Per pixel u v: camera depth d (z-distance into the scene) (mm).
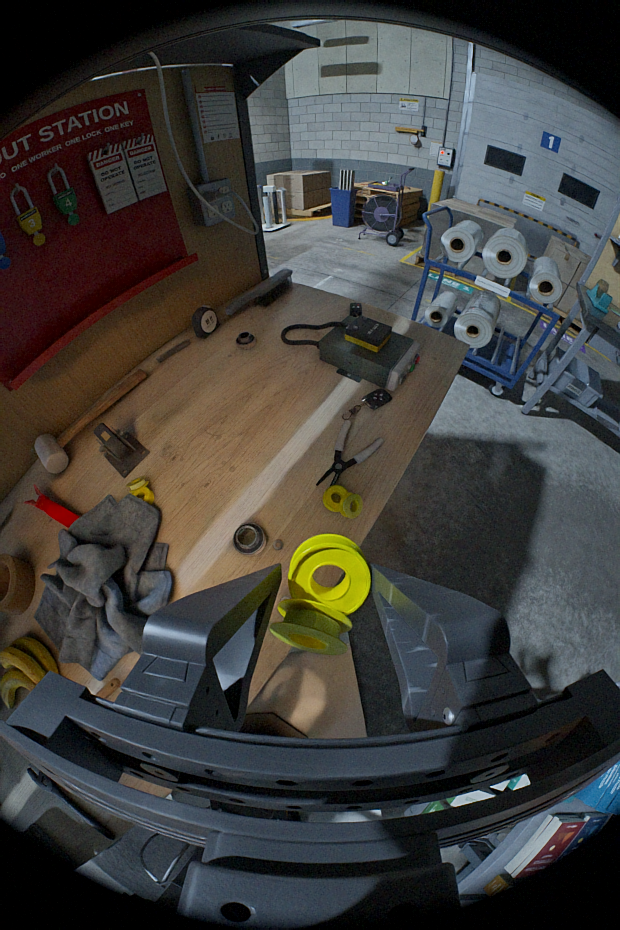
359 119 2935
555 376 1307
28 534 412
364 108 2698
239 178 529
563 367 1235
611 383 1850
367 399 531
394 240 3107
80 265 383
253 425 520
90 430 536
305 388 564
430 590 85
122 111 213
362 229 3610
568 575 1107
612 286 967
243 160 496
